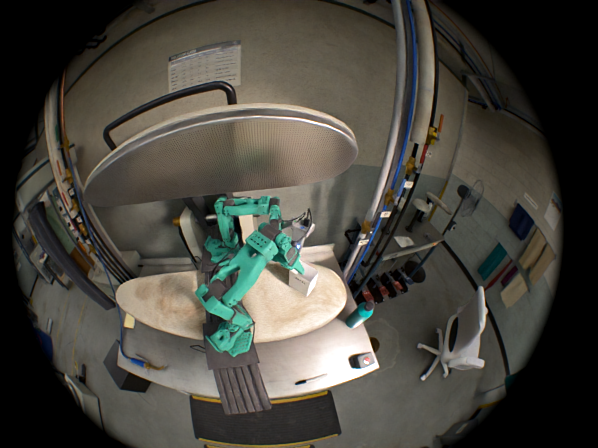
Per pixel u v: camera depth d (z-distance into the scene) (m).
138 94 0.425
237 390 0.251
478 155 1.034
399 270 1.611
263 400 0.236
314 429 0.515
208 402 0.642
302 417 0.619
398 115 0.369
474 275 1.294
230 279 0.527
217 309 0.219
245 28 0.352
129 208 0.885
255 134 0.304
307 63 0.555
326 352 0.532
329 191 1.133
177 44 0.305
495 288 0.806
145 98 0.466
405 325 1.177
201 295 0.224
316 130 0.310
